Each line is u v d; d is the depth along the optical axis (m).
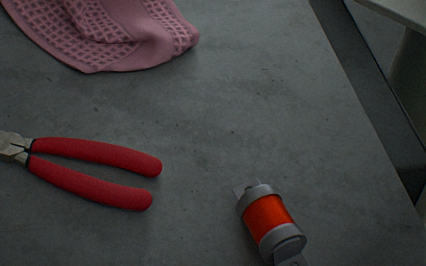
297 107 0.886
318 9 1.044
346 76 0.926
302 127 0.868
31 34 0.914
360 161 0.844
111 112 0.855
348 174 0.832
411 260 0.771
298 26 0.973
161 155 0.824
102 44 0.914
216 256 0.752
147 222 0.769
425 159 0.895
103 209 0.774
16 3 0.936
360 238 0.781
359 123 0.879
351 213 0.800
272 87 0.902
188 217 0.778
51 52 0.899
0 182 0.783
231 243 0.763
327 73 0.925
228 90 0.892
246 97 0.888
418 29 0.998
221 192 0.801
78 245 0.746
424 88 1.169
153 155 0.823
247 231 0.774
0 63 0.885
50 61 0.895
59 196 0.779
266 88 0.900
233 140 0.846
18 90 0.862
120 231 0.760
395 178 0.834
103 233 0.757
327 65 0.934
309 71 0.924
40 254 0.736
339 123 0.877
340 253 0.768
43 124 0.835
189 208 0.785
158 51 0.899
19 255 0.733
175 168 0.815
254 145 0.845
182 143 0.837
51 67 0.889
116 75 0.891
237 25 0.963
